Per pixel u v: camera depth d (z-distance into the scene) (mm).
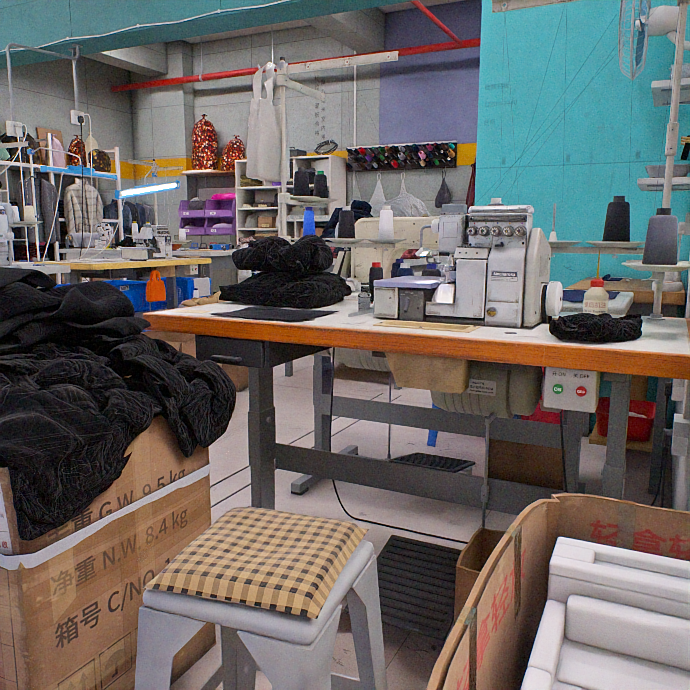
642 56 2537
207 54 7970
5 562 1015
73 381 1093
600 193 2964
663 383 2327
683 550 787
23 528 958
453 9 6569
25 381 1044
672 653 666
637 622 678
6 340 1187
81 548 1117
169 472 1302
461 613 572
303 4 3533
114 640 1207
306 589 864
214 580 885
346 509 2254
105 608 1178
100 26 4122
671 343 1166
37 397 984
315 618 830
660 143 2826
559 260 3088
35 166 6837
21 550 1020
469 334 1259
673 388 2157
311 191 7435
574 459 2075
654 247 1225
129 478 1204
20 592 1030
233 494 2389
